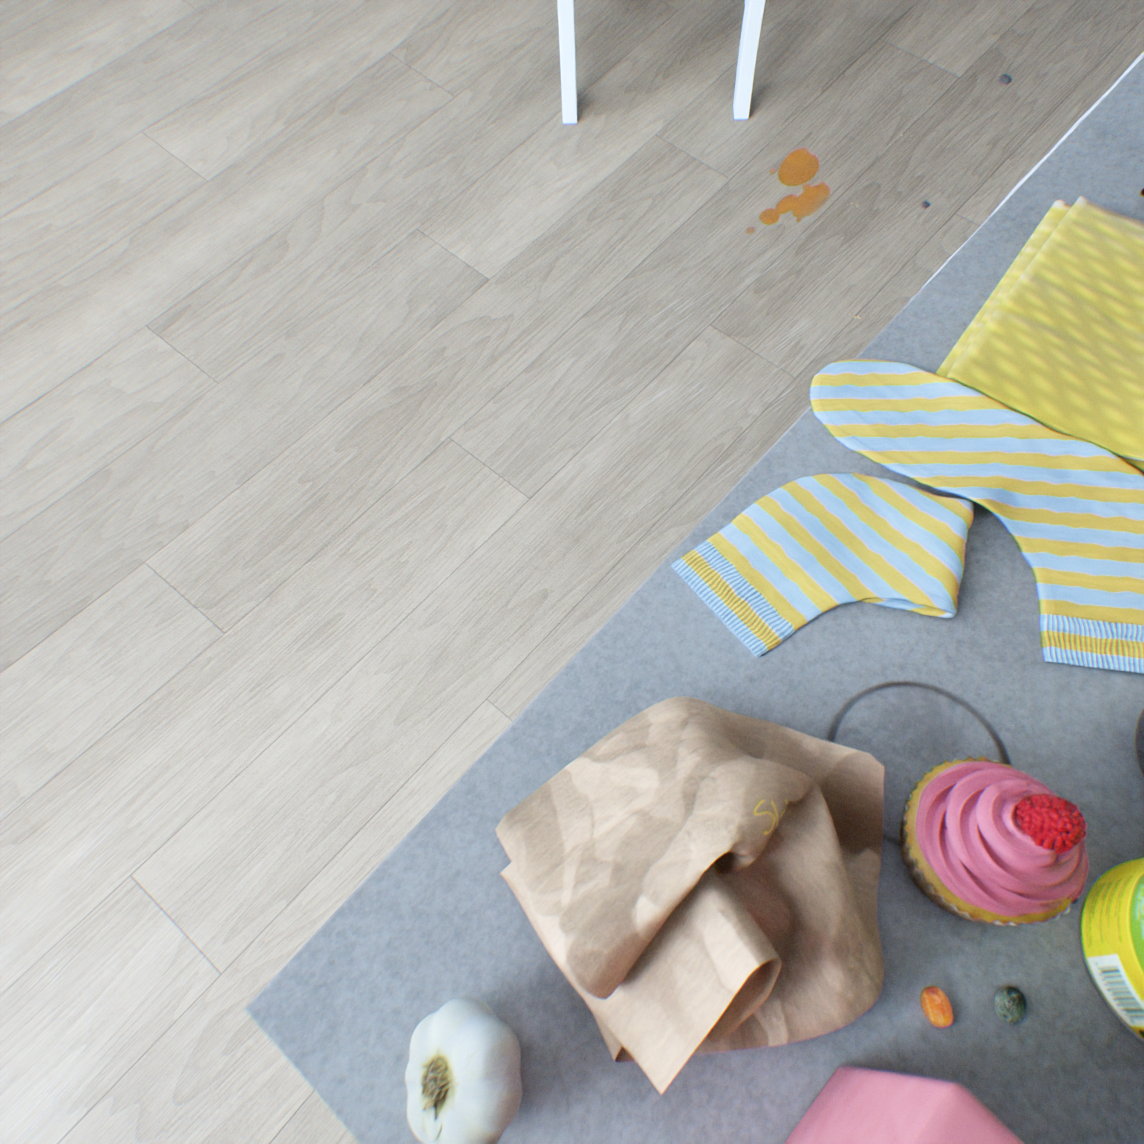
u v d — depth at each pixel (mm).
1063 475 479
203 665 1421
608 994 341
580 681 438
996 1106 363
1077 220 546
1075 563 458
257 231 1806
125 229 1808
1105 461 480
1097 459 481
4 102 1948
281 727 1375
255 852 1299
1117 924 362
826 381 509
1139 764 404
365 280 1752
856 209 1804
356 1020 378
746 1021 369
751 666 440
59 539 1520
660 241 1783
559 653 1418
